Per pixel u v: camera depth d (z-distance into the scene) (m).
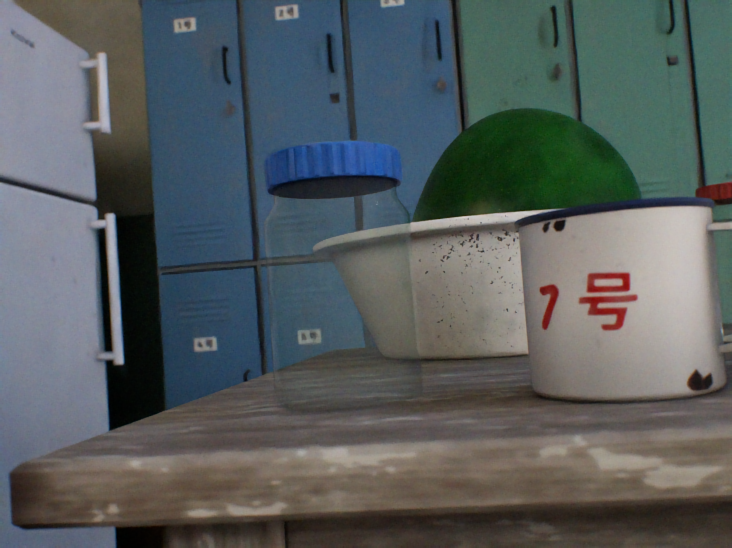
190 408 0.411
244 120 1.923
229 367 1.897
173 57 1.944
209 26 1.935
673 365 0.309
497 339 0.592
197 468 0.264
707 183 1.767
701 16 1.782
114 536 1.673
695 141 1.787
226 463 0.263
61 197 1.622
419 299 0.600
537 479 0.250
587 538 0.299
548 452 0.249
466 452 0.253
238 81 1.920
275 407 0.385
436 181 0.654
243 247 1.903
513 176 0.612
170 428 0.338
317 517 0.261
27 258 1.423
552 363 0.332
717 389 0.320
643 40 1.797
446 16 1.858
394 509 0.255
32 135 1.471
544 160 0.615
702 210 0.323
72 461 0.273
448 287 0.583
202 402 0.436
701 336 0.315
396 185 0.401
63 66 1.611
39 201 1.479
